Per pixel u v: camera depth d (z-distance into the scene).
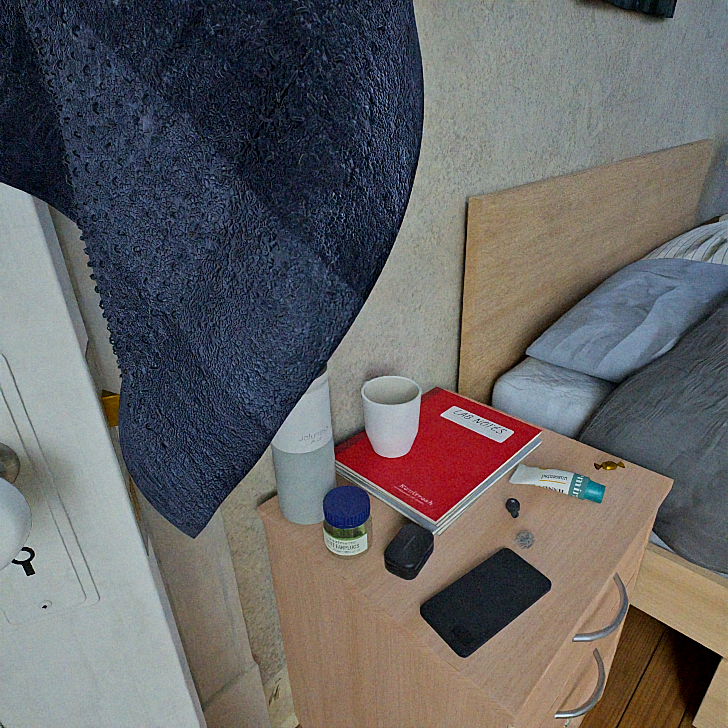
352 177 0.121
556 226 1.098
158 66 0.107
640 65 1.283
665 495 0.747
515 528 0.687
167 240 0.124
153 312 0.137
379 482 0.729
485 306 0.984
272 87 0.109
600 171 1.175
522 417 1.005
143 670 0.366
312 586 0.713
